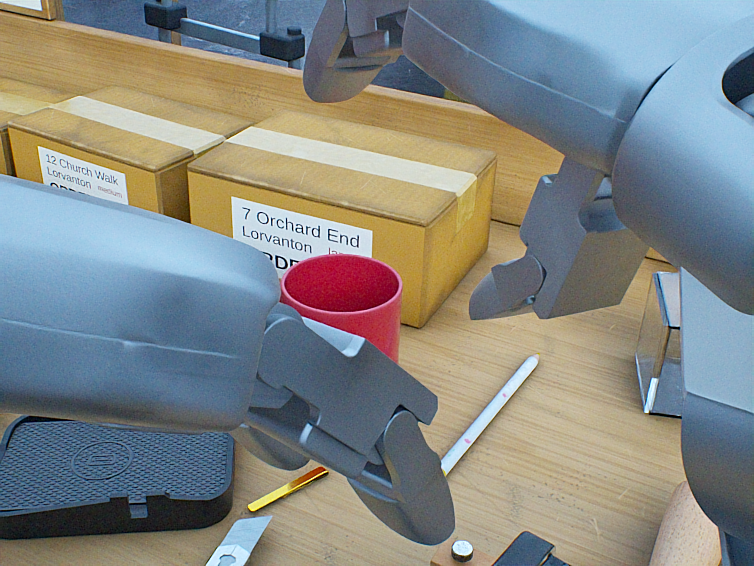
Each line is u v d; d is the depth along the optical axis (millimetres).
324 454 204
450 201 737
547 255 261
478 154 819
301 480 589
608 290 269
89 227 158
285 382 187
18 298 149
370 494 234
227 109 1021
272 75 974
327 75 314
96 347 156
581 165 242
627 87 204
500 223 926
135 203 853
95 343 156
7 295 148
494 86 226
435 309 771
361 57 293
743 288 180
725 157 180
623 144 201
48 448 592
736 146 178
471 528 565
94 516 543
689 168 186
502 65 222
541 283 265
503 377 701
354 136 846
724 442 191
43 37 1098
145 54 1039
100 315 155
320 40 306
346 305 676
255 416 208
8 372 151
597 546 557
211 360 170
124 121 910
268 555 541
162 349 163
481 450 628
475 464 615
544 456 625
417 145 833
